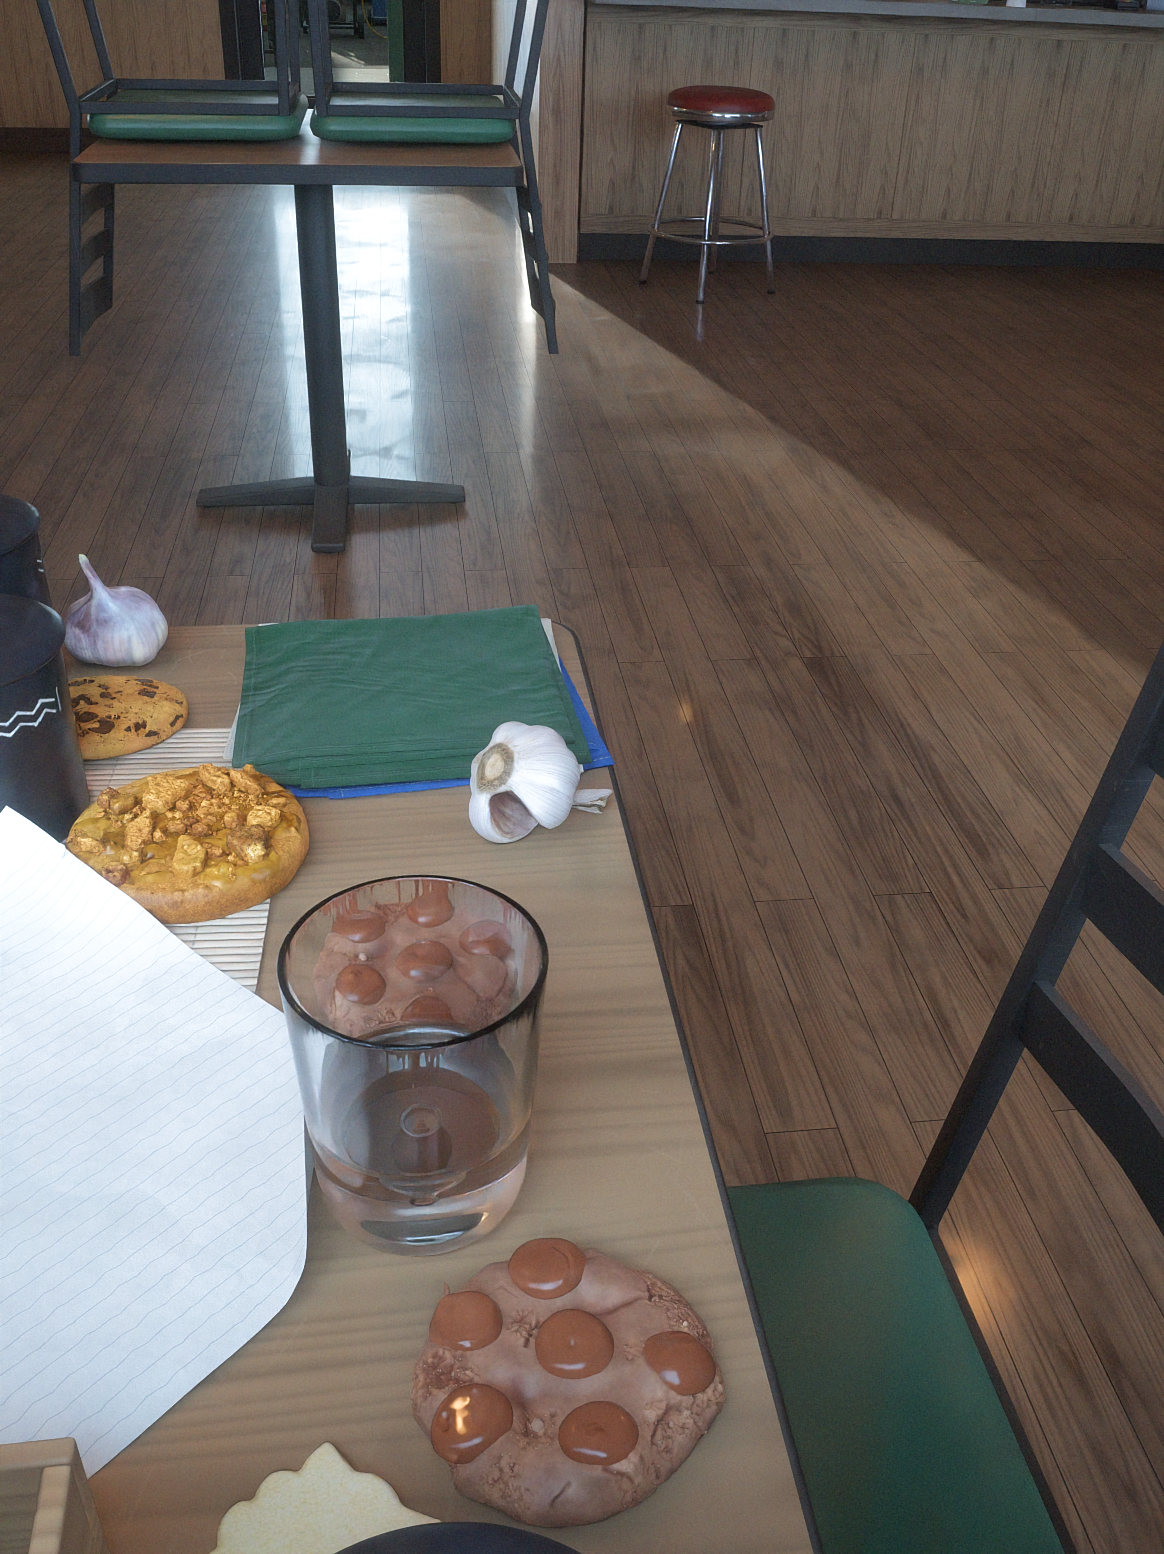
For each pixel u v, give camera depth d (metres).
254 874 0.588
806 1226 0.831
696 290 4.832
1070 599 2.715
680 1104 0.508
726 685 2.360
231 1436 0.391
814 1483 0.685
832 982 1.712
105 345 4.003
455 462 3.252
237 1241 0.446
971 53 4.959
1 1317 0.417
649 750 2.169
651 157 5.018
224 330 4.180
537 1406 0.391
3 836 0.599
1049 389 3.955
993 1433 0.724
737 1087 1.553
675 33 4.806
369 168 2.308
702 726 2.238
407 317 4.378
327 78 2.723
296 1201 0.461
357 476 3.007
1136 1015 1.678
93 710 0.702
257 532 2.855
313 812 0.661
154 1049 0.518
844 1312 0.775
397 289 4.693
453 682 0.749
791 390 3.845
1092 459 3.443
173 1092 0.500
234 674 0.775
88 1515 0.333
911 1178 1.448
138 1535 0.365
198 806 0.623
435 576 2.698
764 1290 0.784
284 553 2.768
